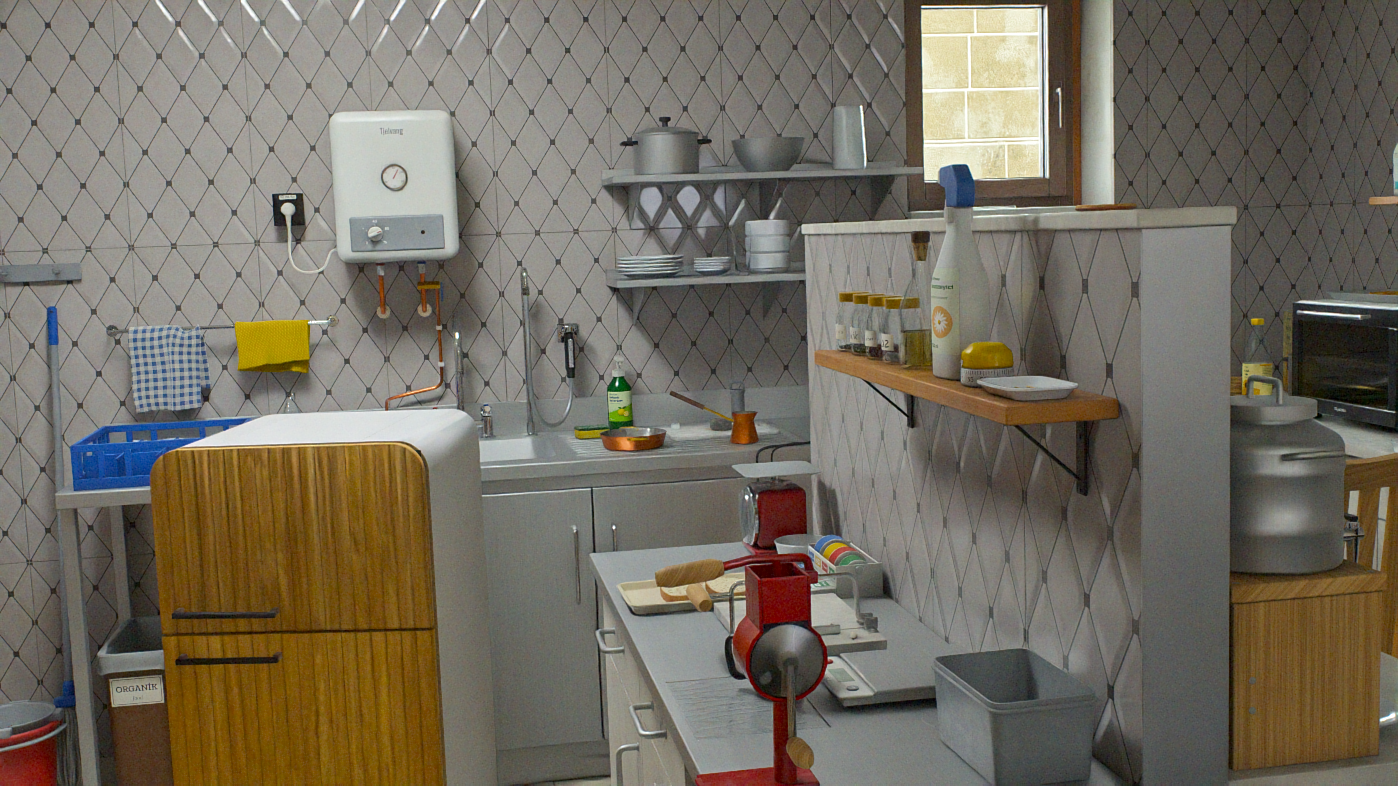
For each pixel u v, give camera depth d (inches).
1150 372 58.79
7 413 163.07
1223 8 184.17
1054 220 65.63
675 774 78.16
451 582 118.81
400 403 170.80
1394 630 122.71
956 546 81.38
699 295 175.88
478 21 167.85
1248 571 63.17
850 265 98.96
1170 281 58.54
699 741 68.66
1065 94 190.95
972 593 79.30
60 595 160.70
